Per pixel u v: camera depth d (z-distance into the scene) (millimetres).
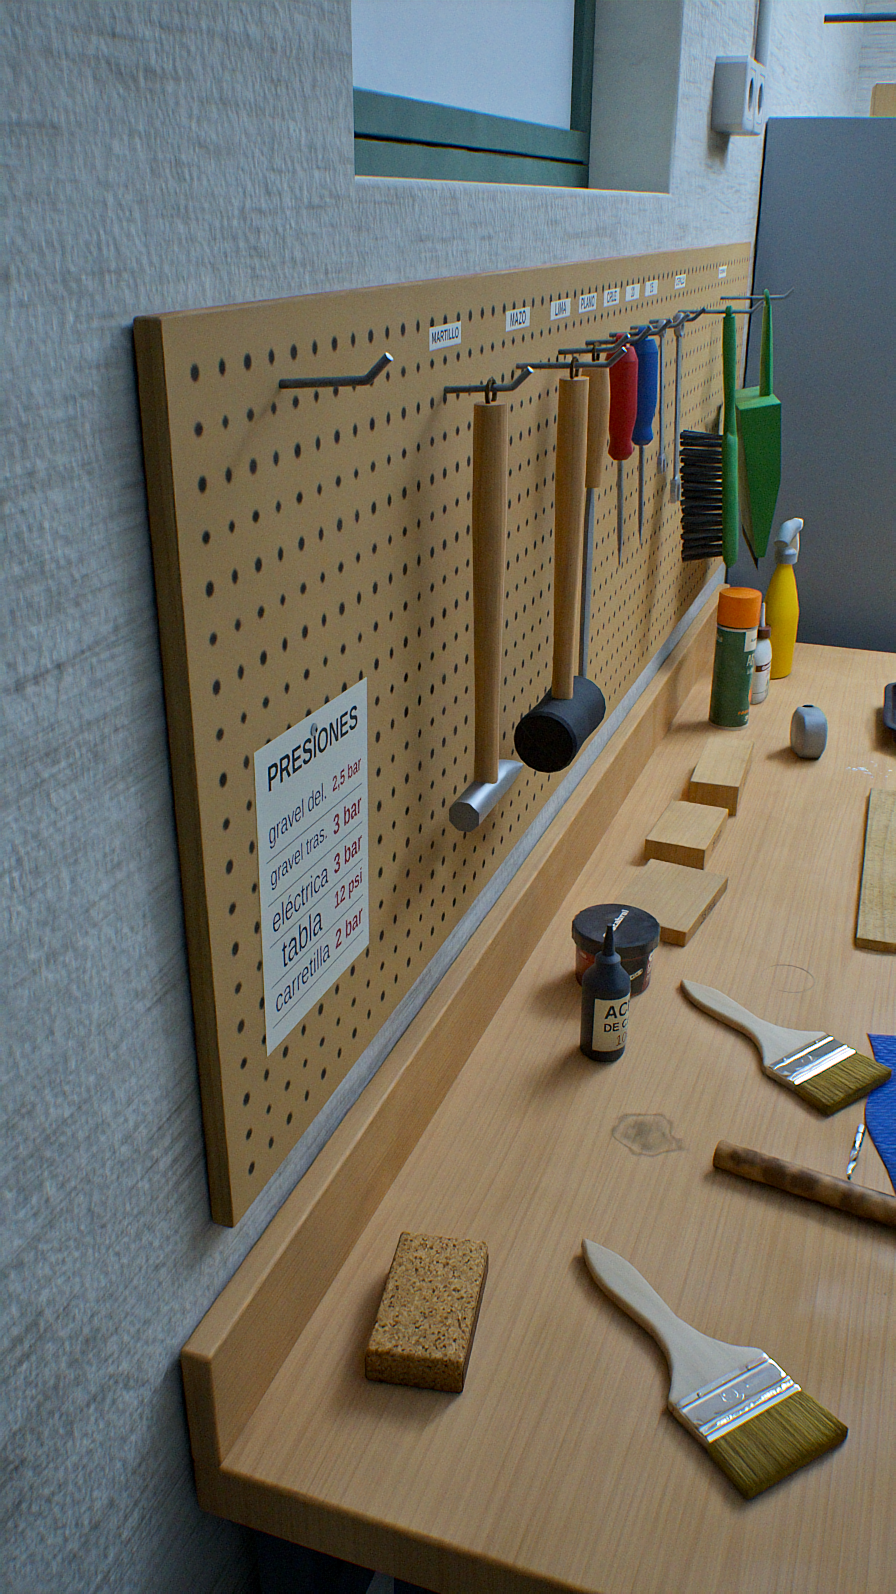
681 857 1499
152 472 592
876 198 2068
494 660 948
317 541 740
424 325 839
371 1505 761
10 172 484
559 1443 801
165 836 663
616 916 1273
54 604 549
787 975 1294
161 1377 745
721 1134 1072
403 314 805
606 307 1258
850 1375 849
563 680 1106
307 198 702
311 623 748
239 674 677
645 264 1382
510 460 1048
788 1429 799
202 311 595
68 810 581
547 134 1369
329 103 709
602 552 1389
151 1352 729
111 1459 703
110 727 602
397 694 891
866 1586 716
